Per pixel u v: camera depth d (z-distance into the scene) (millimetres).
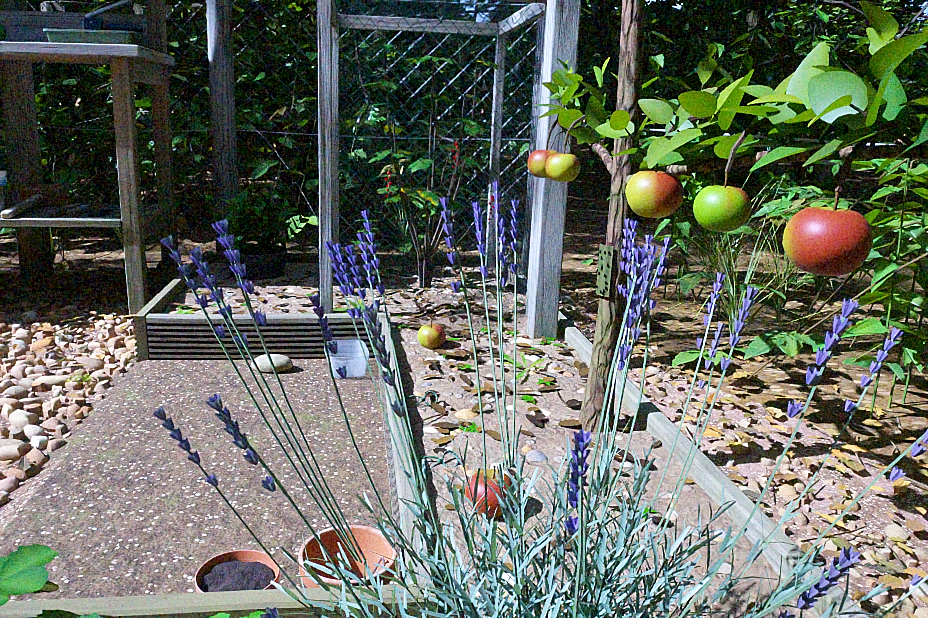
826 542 1002
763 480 1172
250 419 1333
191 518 1000
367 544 826
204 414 1347
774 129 637
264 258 2081
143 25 2079
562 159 1216
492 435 1118
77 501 1027
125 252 1898
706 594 754
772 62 3167
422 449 1064
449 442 1091
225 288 1968
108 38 1793
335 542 823
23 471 1097
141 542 938
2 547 907
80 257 2639
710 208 678
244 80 2951
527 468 1022
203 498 1055
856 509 1095
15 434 1229
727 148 707
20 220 1832
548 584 428
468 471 1005
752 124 724
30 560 584
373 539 823
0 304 2056
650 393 1559
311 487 1101
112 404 1372
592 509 496
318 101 1591
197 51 3545
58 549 912
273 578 771
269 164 2905
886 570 918
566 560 812
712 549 834
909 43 514
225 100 2245
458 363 1436
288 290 1985
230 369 1585
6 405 1334
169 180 2207
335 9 1928
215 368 1588
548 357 1528
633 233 587
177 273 2300
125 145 1826
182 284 1945
